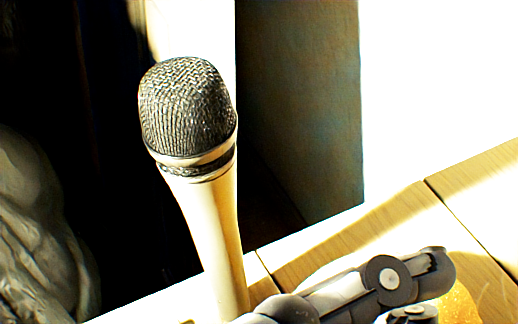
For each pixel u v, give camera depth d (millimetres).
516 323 479
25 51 1055
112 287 1440
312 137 1251
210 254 461
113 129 1351
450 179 575
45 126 1184
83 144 1647
